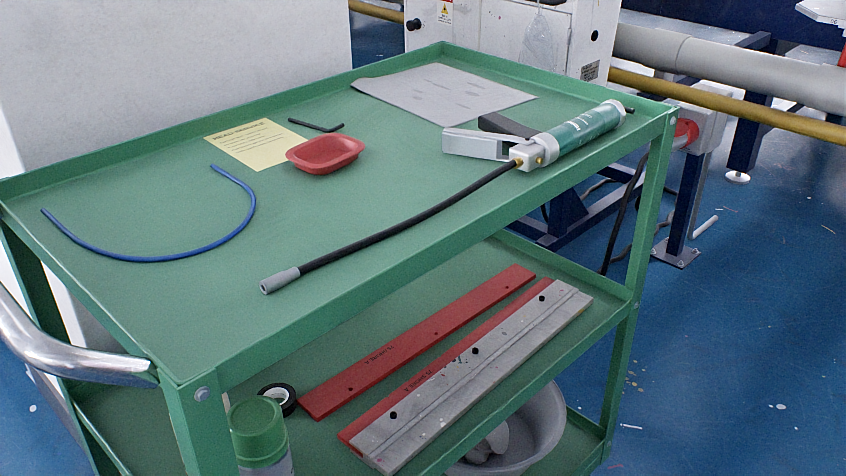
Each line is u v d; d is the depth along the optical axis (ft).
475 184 2.707
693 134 6.245
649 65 6.132
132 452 3.088
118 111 3.354
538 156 2.877
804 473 5.009
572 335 3.733
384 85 3.814
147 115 3.467
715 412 5.513
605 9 5.653
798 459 5.115
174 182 2.887
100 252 2.417
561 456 4.468
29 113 3.071
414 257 2.257
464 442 3.027
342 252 2.382
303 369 3.529
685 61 5.848
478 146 3.007
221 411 1.880
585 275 4.124
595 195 8.534
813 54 13.094
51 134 3.172
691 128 6.237
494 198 2.747
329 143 3.124
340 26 4.119
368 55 13.284
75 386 3.315
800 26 7.349
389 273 2.195
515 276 4.148
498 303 3.975
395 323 3.832
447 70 4.031
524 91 3.746
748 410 5.527
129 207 2.713
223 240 2.476
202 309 2.164
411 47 6.845
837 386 5.743
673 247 7.306
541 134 2.937
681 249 7.348
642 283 3.837
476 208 2.682
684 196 6.977
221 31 3.582
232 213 2.666
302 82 4.075
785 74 5.340
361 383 3.399
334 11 4.046
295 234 2.533
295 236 2.521
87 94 3.219
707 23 8.036
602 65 5.956
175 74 3.491
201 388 1.790
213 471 1.946
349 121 3.418
